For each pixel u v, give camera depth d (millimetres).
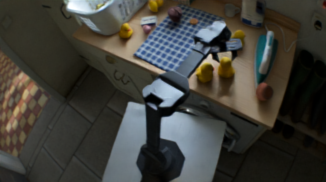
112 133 1831
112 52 1071
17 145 1953
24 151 1895
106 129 1860
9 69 2724
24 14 1224
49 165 1768
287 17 903
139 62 1004
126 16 1118
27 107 2194
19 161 1811
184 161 835
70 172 1704
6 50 1184
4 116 2237
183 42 1011
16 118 2157
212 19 1053
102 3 1230
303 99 1120
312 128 1099
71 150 1815
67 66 1976
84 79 2190
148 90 542
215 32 636
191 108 1120
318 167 1283
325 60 926
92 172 1682
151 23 1080
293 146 1458
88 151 1784
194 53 615
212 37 626
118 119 1887
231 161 1533
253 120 791
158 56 997
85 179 1653
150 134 622
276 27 967
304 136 1386
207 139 865
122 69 1283
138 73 1171
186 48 990
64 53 1866
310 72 1015
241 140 1187
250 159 1506
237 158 1534
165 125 929
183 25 1066
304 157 1379
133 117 974
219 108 947
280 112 1201
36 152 1863
